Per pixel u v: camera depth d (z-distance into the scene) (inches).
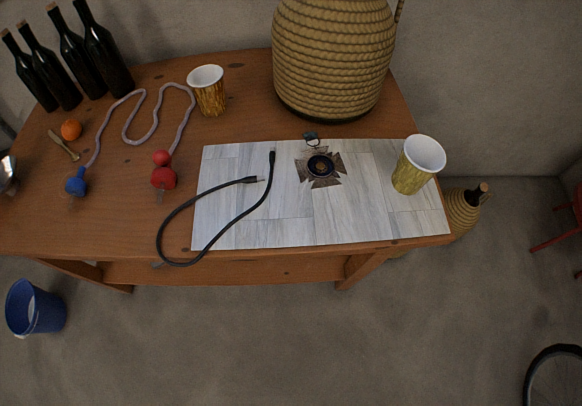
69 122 19.12
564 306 41.74
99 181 18.33
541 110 35.94
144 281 35.46
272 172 18.34
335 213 17.38
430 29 25.38
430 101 36.37
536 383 34.51
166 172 16.75
